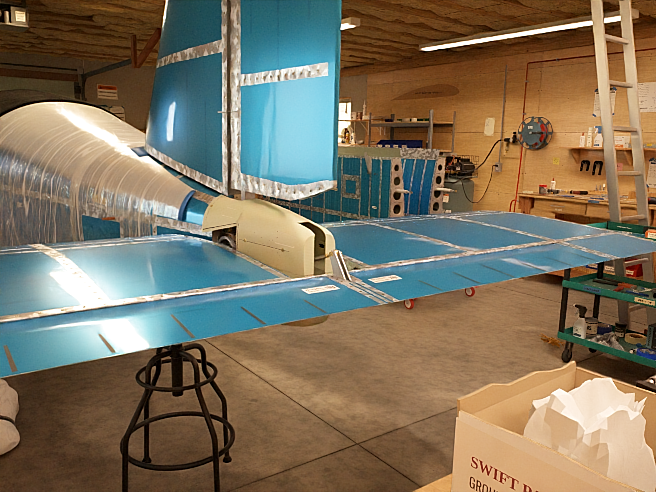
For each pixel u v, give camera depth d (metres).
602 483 0.481
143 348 0.825
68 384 3.196
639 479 0.613
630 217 3.882
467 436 0.592
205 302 1.015
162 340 0.854
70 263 1.190
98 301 0.981
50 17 5.825
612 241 1.800
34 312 0.914
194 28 1.596
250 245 1.387
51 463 2.419
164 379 3.292
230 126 1.500
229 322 0.939
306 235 1.253
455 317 4.611
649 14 5.133
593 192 5.918
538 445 0.527
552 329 4.361
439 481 0.774
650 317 4.029
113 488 2.256
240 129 1.456
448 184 6.947
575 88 6.085
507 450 0.554
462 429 0.596
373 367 3.539
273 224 1.328
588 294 5.437
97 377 3.299
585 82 5.991
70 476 2.329
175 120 1.747
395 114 8.327
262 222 1.357
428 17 5.336
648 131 5.529
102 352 0.802
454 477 0.611
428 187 5.280
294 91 1.273
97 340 0.836
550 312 4.812
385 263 1.352
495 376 3.443
